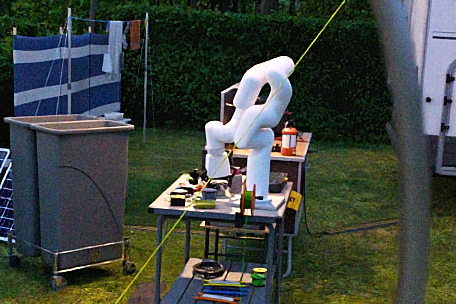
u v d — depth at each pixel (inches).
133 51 405.13
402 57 16.83
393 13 16.66
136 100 410.21
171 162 331.11
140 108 411.16
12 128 176.51
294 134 180.08
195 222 235.26
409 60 16.87
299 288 182.03
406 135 17.19
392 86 17.11
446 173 248.27
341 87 396.99
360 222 247.47
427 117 245.59
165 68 403.57
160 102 409.50
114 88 371.36
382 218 253.79
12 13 1655.84
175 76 404.06
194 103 407.79
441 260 211.45
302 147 194.73
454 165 246.83
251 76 128.03
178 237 219.54
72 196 169.98
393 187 302.63
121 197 178.84
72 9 533.29
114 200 177.53
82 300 165.10
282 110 129.21
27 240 179.41
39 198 173.14
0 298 165.43
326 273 191.80
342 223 245.06
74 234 172.34
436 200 282.11
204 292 140.13
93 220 174.89
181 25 396.85
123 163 177.26
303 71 398.64
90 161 170.80
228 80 400.99
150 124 415.21
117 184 177.22
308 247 216.78
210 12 398.24
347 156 368.11
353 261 205.49
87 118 188.51
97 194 174.17
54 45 289.49
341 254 210.48
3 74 280.20
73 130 165.63
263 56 399.08
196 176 146.80
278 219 127.29
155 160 333.02
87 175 171.16
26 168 175.06
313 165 340.91
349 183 304.31
